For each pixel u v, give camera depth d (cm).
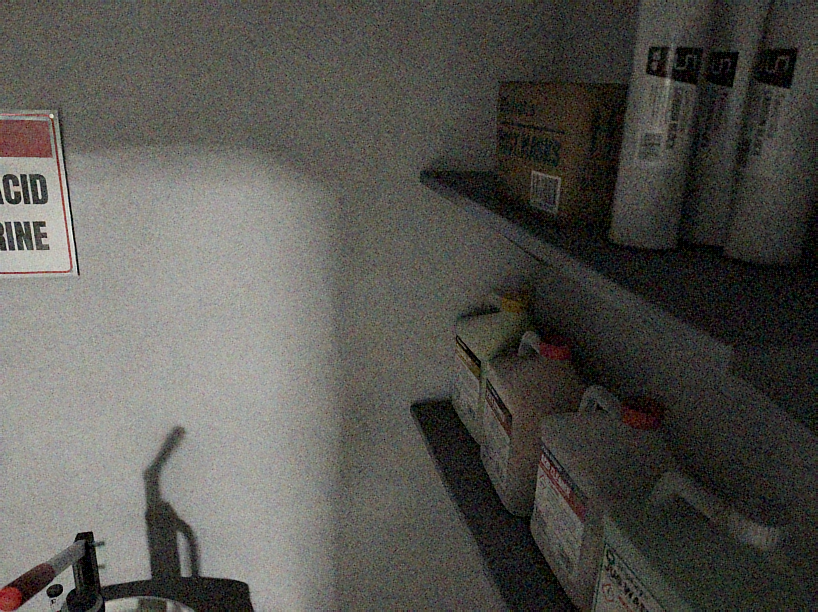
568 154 72.6
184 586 140.7
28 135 106.7
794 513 71.4
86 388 122.6
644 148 63.7
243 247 120.7
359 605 152.6
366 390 135.5
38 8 102.1
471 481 110.6
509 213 83.4
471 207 92.5
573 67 117.2
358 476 141.6
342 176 120.6
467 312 134.9
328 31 112.3
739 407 79.1
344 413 136.0
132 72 107.8
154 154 112.4
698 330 45.2
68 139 108.8
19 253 112.0
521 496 99.7
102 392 123.5
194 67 109.5
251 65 111.3
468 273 132.2
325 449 137.7
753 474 77.2
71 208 112.2
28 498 126.9
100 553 133.9
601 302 110.4
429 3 114.4
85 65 106.0
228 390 128.9
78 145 109.4
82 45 105.0
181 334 123.3
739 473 79.5
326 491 141.0
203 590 142.1
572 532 82.7
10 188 108.6
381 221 124.9
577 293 118.7
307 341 129.2
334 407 135.1
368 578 150.8
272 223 120.5
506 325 114.1
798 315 48.5
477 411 119.7
